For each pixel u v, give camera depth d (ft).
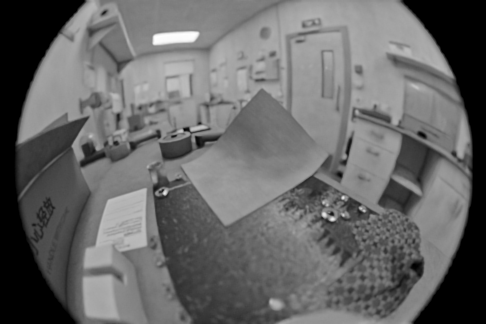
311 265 0.398
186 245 0.494
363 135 3.072
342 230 0.509
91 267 0.175
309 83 5.683
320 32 3.787
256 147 1.048
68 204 0.382
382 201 3.547
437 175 1.075
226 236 0.545
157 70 11.379
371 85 3.264
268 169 0.996
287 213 0.646
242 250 0.485
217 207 0.683
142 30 5.013
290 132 0.991
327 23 3.247
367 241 0.408
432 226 1.056
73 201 0.448
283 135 0.999
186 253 0.461
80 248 0.303
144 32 5.411
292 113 7.266
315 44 4.383
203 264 0.426
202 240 0.523
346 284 0.271
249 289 0.345
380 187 2.869
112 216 0.567
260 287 0.349
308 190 0.790
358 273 0.284
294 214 0.637
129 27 3.840
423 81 1.176
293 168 0.983
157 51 10.113
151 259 0.410
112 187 0.822
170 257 0.434
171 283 0.327
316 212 0.632
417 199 1.932
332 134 5.633
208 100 13.865
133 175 0.988
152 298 0.267
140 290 0.279
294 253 0.455
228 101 11.793
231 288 0.348
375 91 3.225
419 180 1.993
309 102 6.116
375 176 2.984
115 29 1.125
